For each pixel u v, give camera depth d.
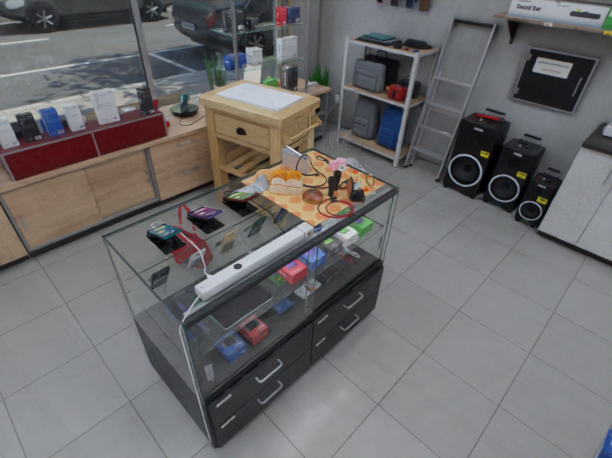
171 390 1.894
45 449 1.729
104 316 2.337
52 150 2.458
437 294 2.579
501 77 3.289
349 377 2.066
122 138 2.751
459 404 1.965
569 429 1.881
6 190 2.349
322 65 4.630
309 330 1.798
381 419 1.889
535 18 2.693
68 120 2.504
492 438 1.834
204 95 2.796
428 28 3.551
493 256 2.915
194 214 1.527
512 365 2.159
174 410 1.890
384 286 2.621
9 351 2.123
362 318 2.274
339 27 4.232
